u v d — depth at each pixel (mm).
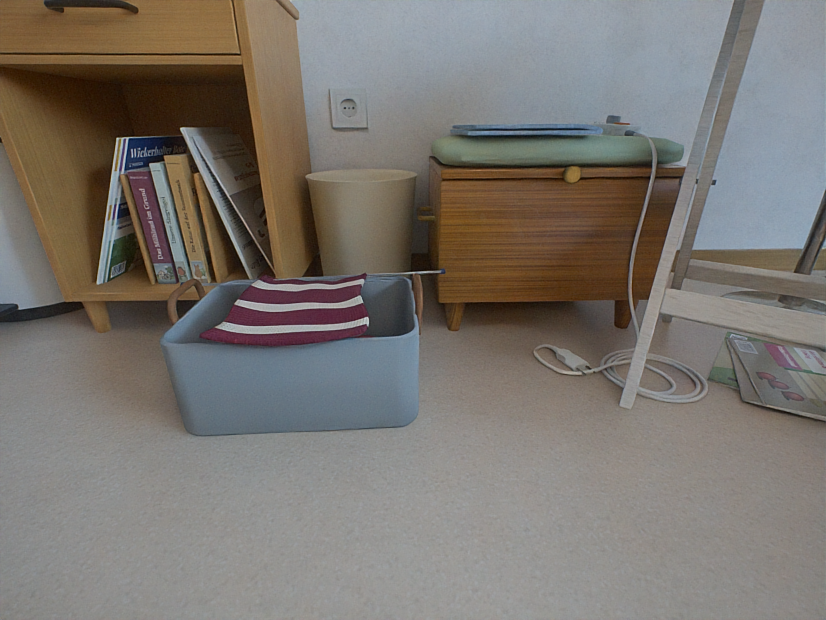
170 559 373
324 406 509
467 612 331
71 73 687
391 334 714
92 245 783
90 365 678
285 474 463
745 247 1075
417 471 466
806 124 956
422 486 446
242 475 462
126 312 872
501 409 566
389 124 935
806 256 770
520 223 677
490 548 381
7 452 498
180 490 444
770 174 1000
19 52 580
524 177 642
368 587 349
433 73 896
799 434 519
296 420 515
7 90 622
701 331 776
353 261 817
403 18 854
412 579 355
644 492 438
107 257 758
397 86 904
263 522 407
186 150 927
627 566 365
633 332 774
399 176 923
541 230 682
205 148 711
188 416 505
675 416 551
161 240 738
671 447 498
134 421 548
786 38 885
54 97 705
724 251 1063
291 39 800
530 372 651
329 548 382
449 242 687
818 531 396
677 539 388
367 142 949
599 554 375
